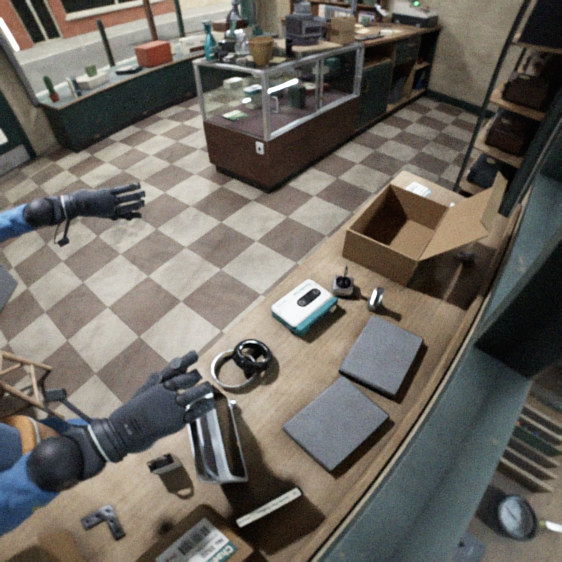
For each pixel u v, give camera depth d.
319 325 0.723
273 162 2.219
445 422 0.399
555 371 0.738
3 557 0.435
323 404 0.593
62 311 1.832
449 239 0.664
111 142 3.127
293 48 1.969
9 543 0.446
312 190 2.460
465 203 0.752
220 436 0.466
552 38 1.339
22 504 0.309
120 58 5.677
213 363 0.655
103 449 0.357
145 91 3.229
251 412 0.608
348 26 2.051
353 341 0.697
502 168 2.265
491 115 3.401
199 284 1.936
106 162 2.869
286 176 2.430
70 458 0.337
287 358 0.677
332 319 0.732
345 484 0.518
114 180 2.659
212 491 0.515
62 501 0.489
